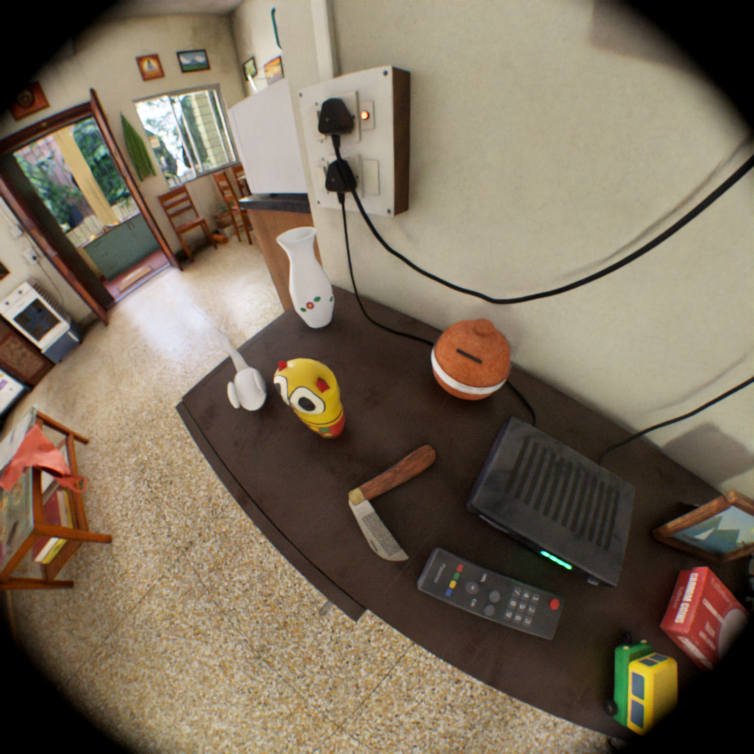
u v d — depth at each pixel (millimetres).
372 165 226
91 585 536
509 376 323
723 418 140
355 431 288
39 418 696
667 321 156
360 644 544
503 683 112
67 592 476
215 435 289
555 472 204
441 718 360
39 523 396
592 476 194
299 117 252
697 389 158
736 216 64
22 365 1193
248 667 470
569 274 211
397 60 145
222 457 270
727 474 151
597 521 166
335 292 468
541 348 297
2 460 465
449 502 230
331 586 187
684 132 61
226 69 1543
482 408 296
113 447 993
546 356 299
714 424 152
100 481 862
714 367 133
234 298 1780
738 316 95
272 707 385
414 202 271
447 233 277
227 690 403
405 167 233
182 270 2297
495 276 276
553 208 178
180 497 855
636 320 183
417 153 220
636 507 188
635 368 211
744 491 131
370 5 104
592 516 170
